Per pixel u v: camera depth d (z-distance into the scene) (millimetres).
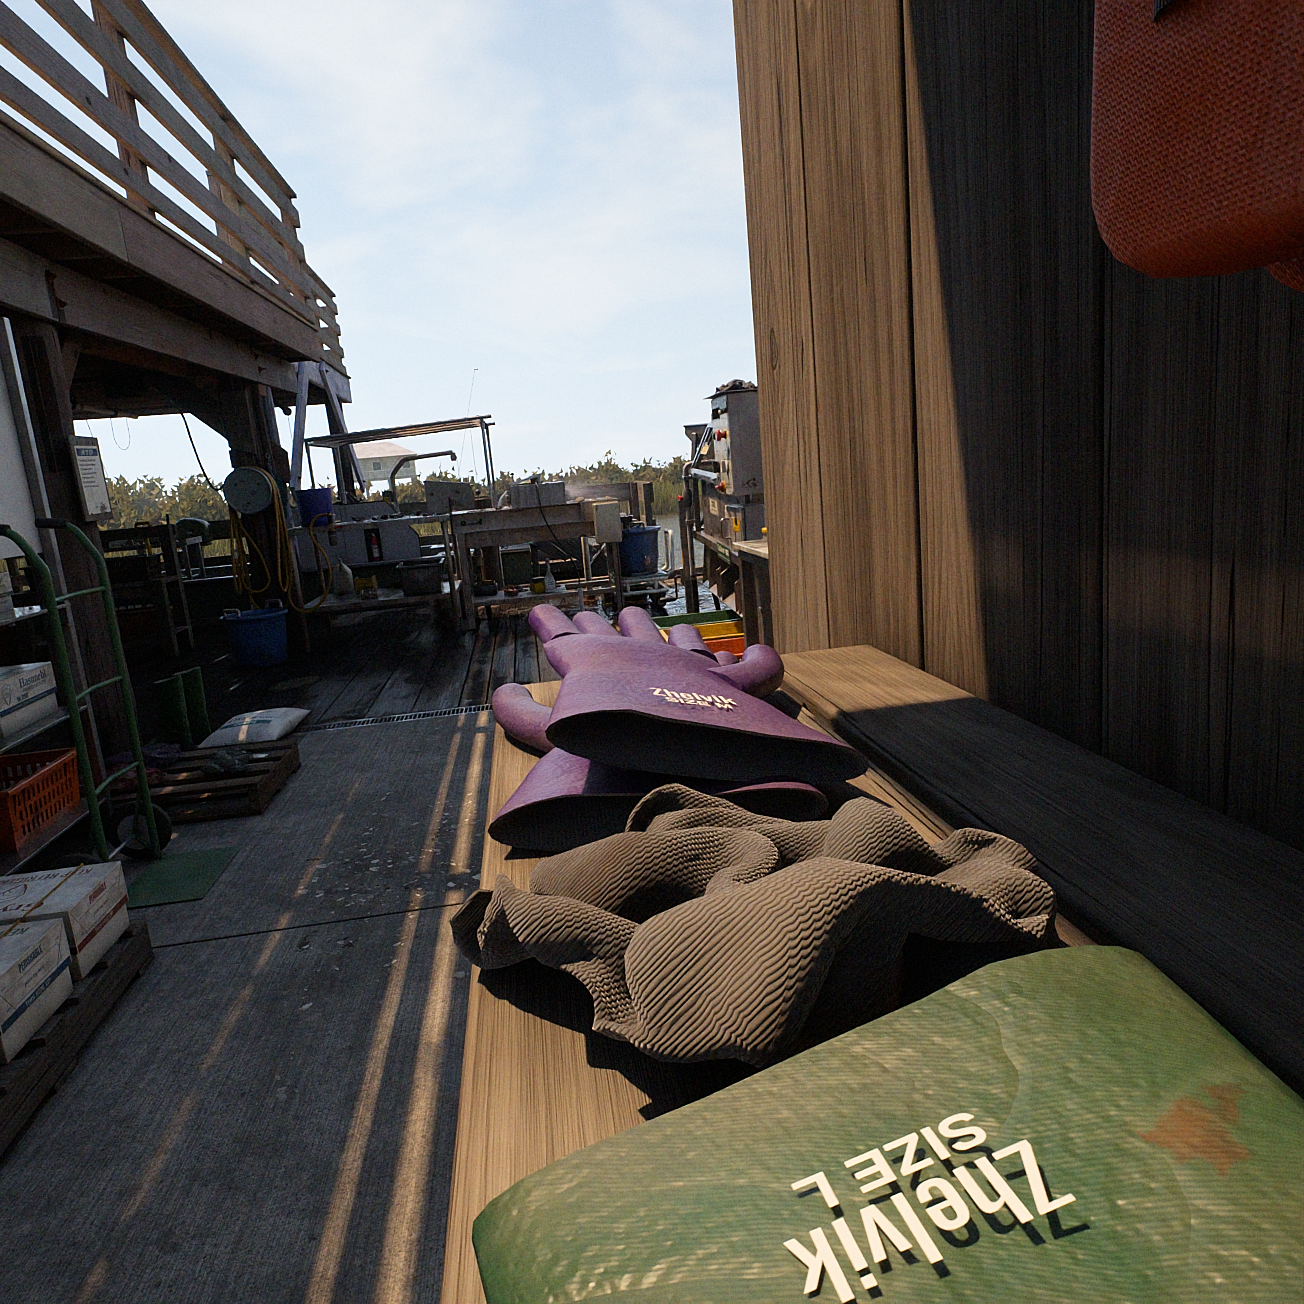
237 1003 2196
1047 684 466
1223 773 351
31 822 2967
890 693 552
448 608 8070
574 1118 213
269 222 6555
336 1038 2018
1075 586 433
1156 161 207
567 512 7414
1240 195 184
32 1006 1910
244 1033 2069
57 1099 1894
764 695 500
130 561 7255
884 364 619
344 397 11984
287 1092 1850
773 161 807
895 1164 138
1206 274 211
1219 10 185
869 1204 132
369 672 6064
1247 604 330
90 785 2709
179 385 8343
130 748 4110
